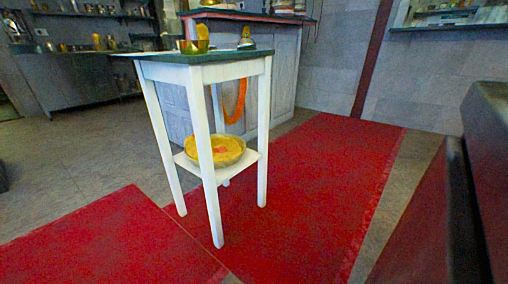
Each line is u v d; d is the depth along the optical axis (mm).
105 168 1740
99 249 1049
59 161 1863
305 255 994
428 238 188
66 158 1909
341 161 1744
